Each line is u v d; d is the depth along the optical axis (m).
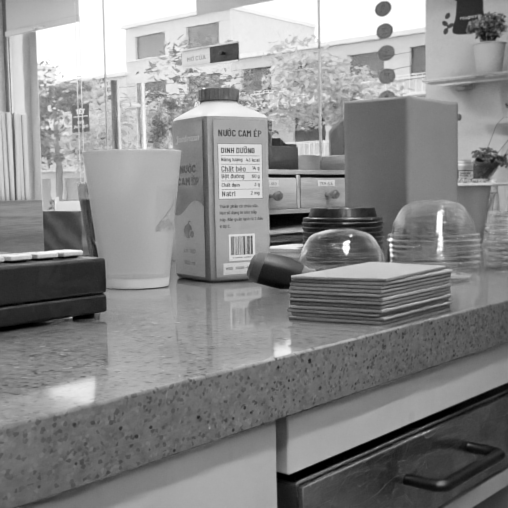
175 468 0.426
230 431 0.424
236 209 0.832
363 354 0.513
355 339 0.507
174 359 0.450
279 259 0.741
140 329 0.551
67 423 0.348
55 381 0.401
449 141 1.155
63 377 0.410
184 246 0.861
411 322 0.561
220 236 0.826
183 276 0.867
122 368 0.429
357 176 1.125
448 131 1.153
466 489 0.685
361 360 0.512
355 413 0.547
